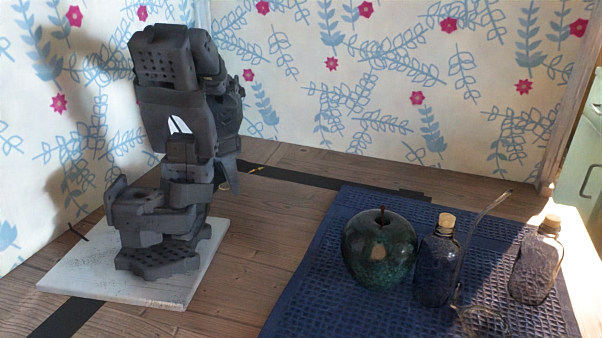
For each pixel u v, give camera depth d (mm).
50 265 496
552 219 436
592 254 568
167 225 477
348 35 710
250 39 761
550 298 484
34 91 473
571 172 1606
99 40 550
